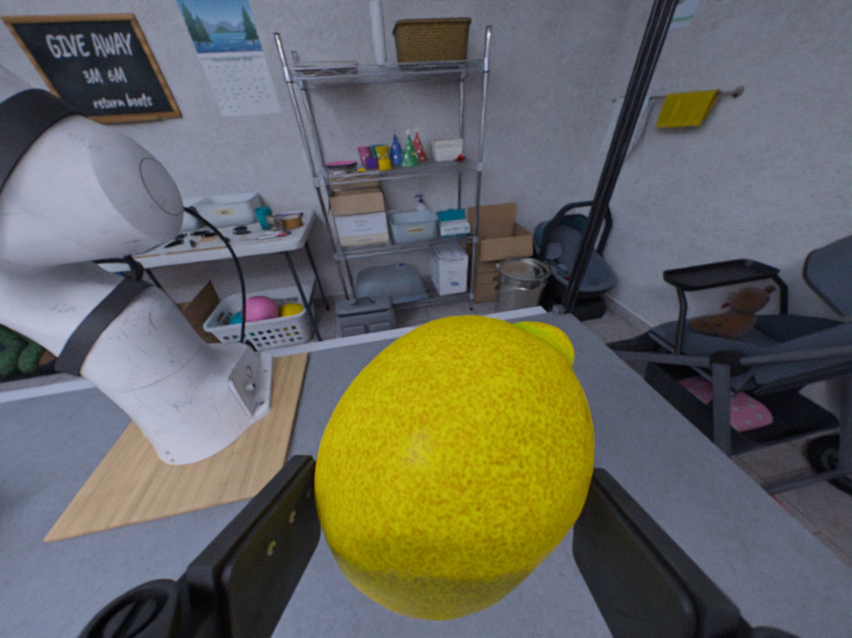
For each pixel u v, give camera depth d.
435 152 1.577
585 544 0.078
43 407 0.499
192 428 0.372
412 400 0.062
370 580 0.061
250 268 1.950
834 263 0.633
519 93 1.639
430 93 1.560
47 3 1.144
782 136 1.037
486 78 1.251
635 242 1.698
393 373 0.069
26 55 1.201
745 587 0.268
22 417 0.483
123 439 0.426
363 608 0.271
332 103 1.505
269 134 1.532
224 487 0.360
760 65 1.063
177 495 0.356
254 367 0.501
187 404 0.358
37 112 0.194
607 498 0.070
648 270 1.644
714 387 0.861
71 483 0.386
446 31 1.194
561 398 0.064
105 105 1.340
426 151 1.727
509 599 0.270
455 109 1.626
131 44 1.244
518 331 0.075
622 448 0.381
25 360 1.728
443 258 1.807
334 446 0.070
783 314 1.018
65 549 0.324
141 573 0.302
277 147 1.573
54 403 0.505
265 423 0.434
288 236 1.356
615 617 0.064
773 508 0.317
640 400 0.440
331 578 0.290
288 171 1.651
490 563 0.056
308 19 1.307
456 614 0.062
